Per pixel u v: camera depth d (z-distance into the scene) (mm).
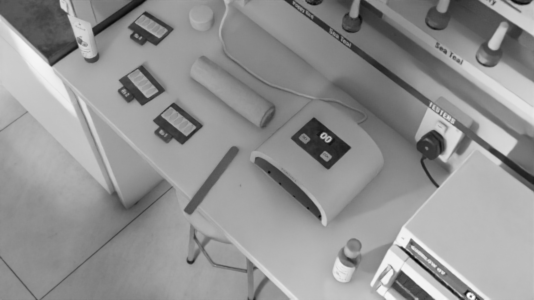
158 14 1493
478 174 1014
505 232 965
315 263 1197
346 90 1384
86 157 1897
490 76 1038
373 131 1345
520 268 937
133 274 1987
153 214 2089
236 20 1489
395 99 1272
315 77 1412
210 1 1516
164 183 2146
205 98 1378
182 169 1290
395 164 1307
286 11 1358
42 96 1786
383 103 1312
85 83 1391
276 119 1355
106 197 2116
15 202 2100
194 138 1327
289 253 1206
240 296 1959
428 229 965
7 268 1988
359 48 1154
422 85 1181
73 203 2102
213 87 1345
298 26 1361
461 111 1144
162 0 1515
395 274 1053
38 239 2037
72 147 1967
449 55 990
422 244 956
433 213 979
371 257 1206
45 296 1946
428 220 973
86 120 1653
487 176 1013
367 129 1347
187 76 1406
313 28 1324
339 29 1259
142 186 2054
